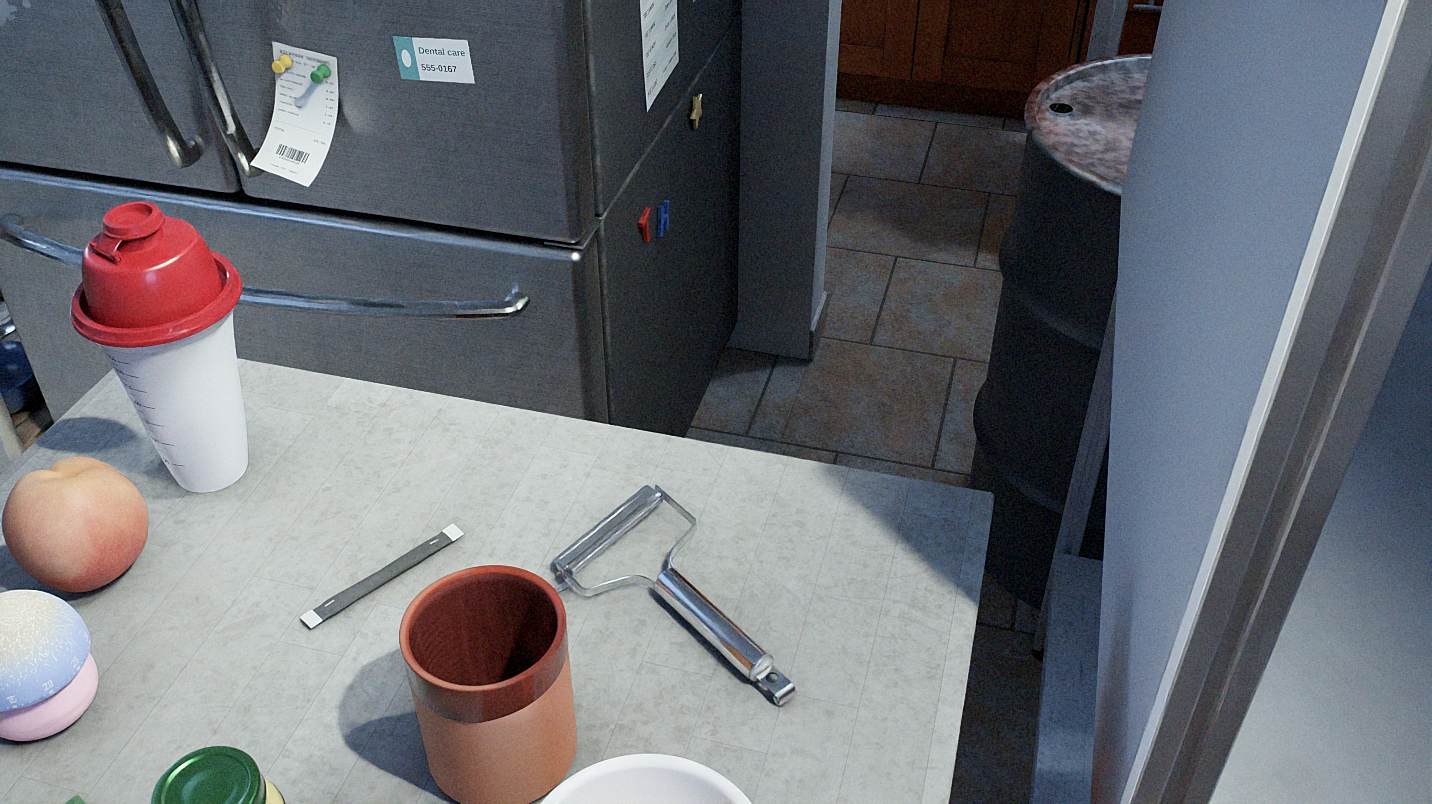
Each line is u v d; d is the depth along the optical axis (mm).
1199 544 608
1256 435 549
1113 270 1613
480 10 1349
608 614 763
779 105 2197
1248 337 574
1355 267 492
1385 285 492
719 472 863
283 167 1469
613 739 692
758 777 672
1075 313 1686
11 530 733
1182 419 727
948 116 3351
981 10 3114
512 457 875
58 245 1657
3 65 1571
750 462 871
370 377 1726
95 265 734
